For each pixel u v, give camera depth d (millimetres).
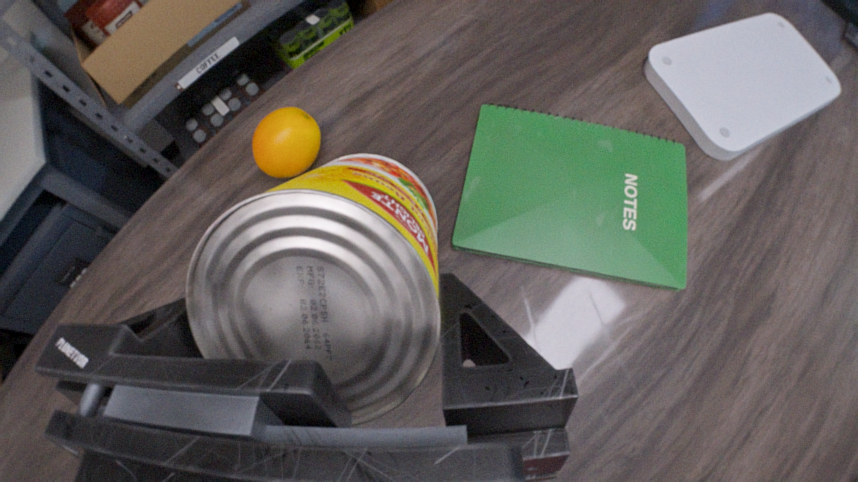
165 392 71
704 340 303
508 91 398
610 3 431
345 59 435
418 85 411
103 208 669
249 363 73
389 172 159
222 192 396
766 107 344
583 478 282
